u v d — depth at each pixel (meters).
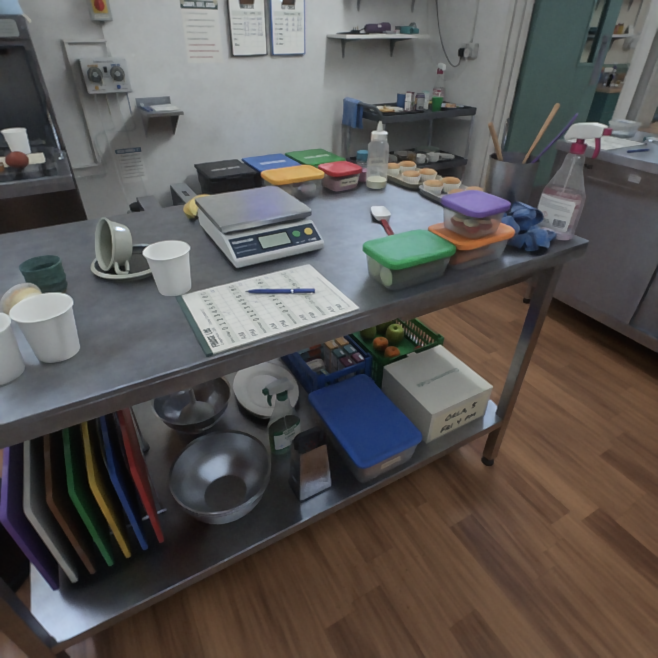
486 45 2.940
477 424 1.467
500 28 2.817
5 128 2.198
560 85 3.149
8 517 0.851
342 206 1.308
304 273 0.949
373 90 3.178
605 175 1.955
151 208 1.285
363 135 3.323
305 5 2.677
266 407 1.495
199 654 1.137
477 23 2.952
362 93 3.148
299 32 2.714
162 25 2.381
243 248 0.968
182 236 1.119
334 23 2.813
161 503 1.181
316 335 0.808
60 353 0.697
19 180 1.575
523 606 1.237
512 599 1.252
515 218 1.070
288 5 2.605
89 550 1.043
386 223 1.181
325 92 3.012
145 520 1.176
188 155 2.785
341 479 1.287
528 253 1.051
